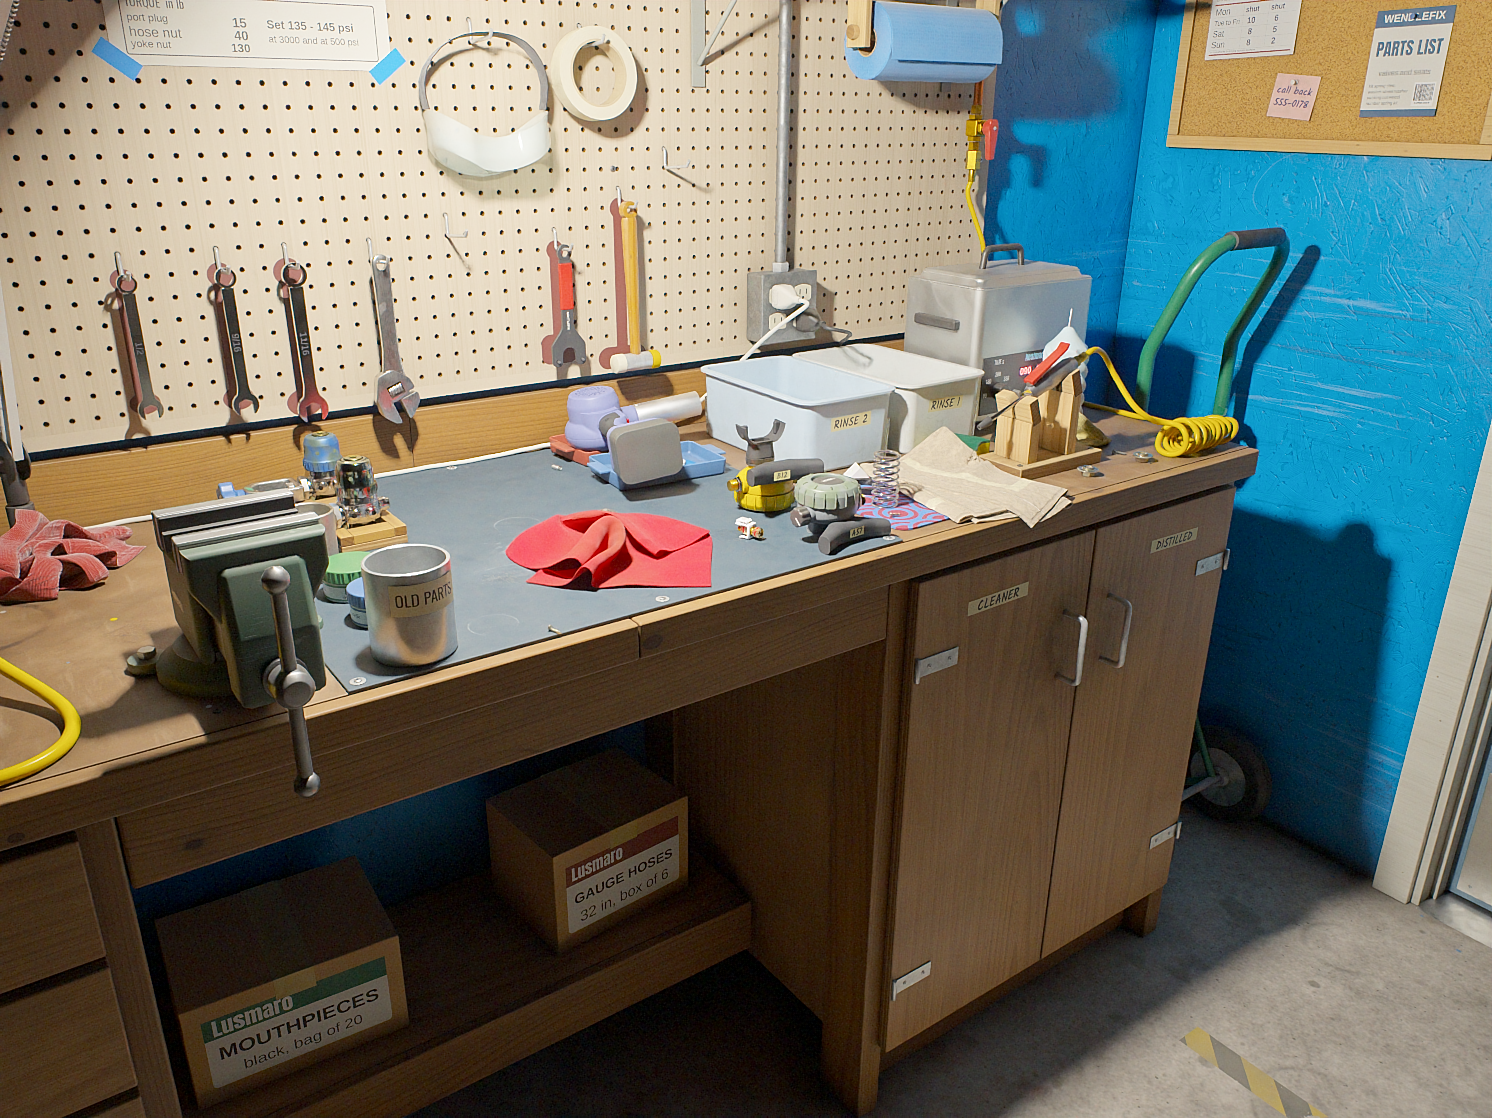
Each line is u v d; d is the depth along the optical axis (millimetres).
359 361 1453
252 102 1293
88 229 1238
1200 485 1626
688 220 1673
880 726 1420
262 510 929
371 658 1023
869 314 1937
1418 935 2041
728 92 1648
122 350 1291
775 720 1631
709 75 1622
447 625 1016
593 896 1666
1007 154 2050
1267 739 2300
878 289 1931
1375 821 2150
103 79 1204
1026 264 1848
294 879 1573
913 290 1805
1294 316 2074
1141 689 1721
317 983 1427
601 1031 1809
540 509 1401
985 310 1709
